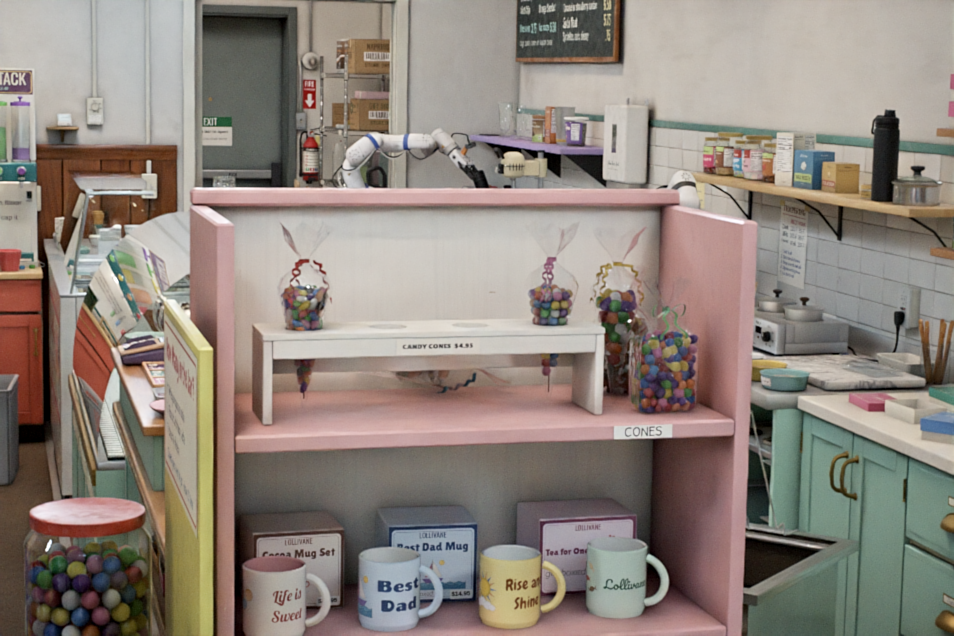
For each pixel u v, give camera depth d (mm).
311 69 12508
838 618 4675
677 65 7189
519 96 9344
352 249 2513
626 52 7762
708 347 2457
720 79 6768
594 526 2537
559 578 2399
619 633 2372
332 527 2449
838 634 4676
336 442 2236
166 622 2424
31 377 8304
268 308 2493
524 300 2588
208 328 2260
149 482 3614
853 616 4593
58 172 8779
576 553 2535
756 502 5496
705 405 2471
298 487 2538
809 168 5651
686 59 7095
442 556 2484
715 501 2442
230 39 12590
